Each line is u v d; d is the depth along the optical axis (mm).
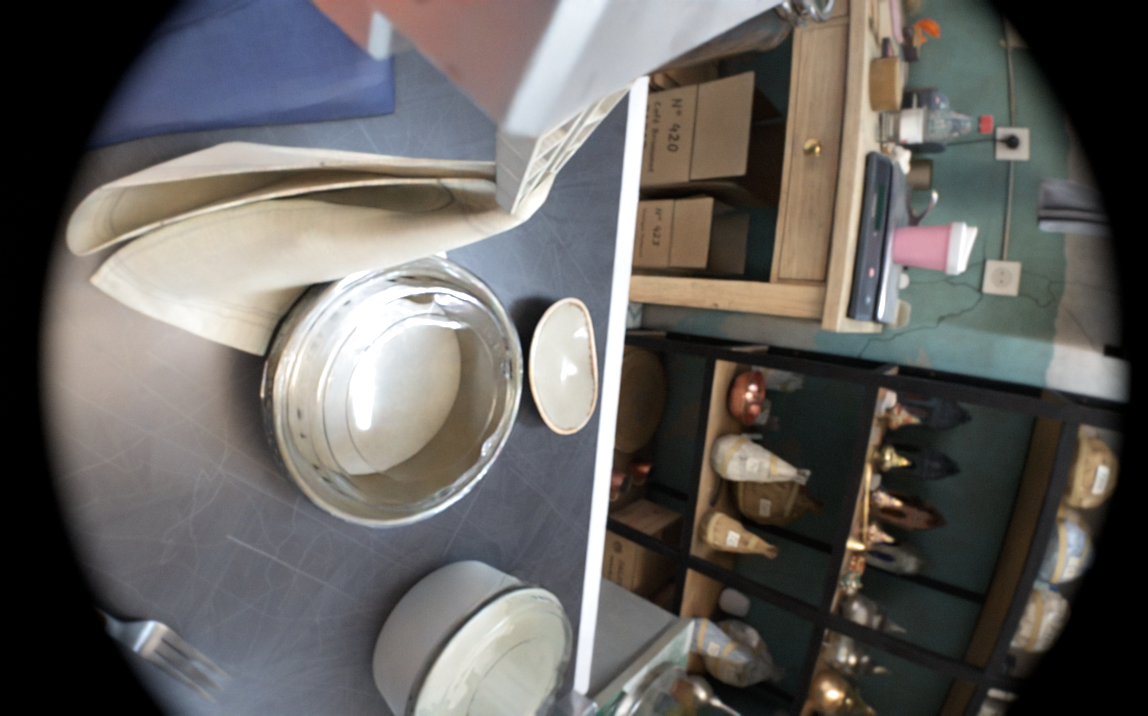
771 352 1508
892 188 857
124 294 187
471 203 139
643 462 1678
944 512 1211
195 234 160
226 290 195
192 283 183
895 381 949
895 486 1294
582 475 493
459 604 325
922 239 858
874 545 1218
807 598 1467
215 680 245
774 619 1541
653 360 1655
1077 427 737
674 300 1076
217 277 176
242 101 206
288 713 283
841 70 830
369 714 334
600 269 461
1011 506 1101
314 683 297
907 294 1252
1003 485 1115
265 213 152
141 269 176
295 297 248
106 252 185
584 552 520
